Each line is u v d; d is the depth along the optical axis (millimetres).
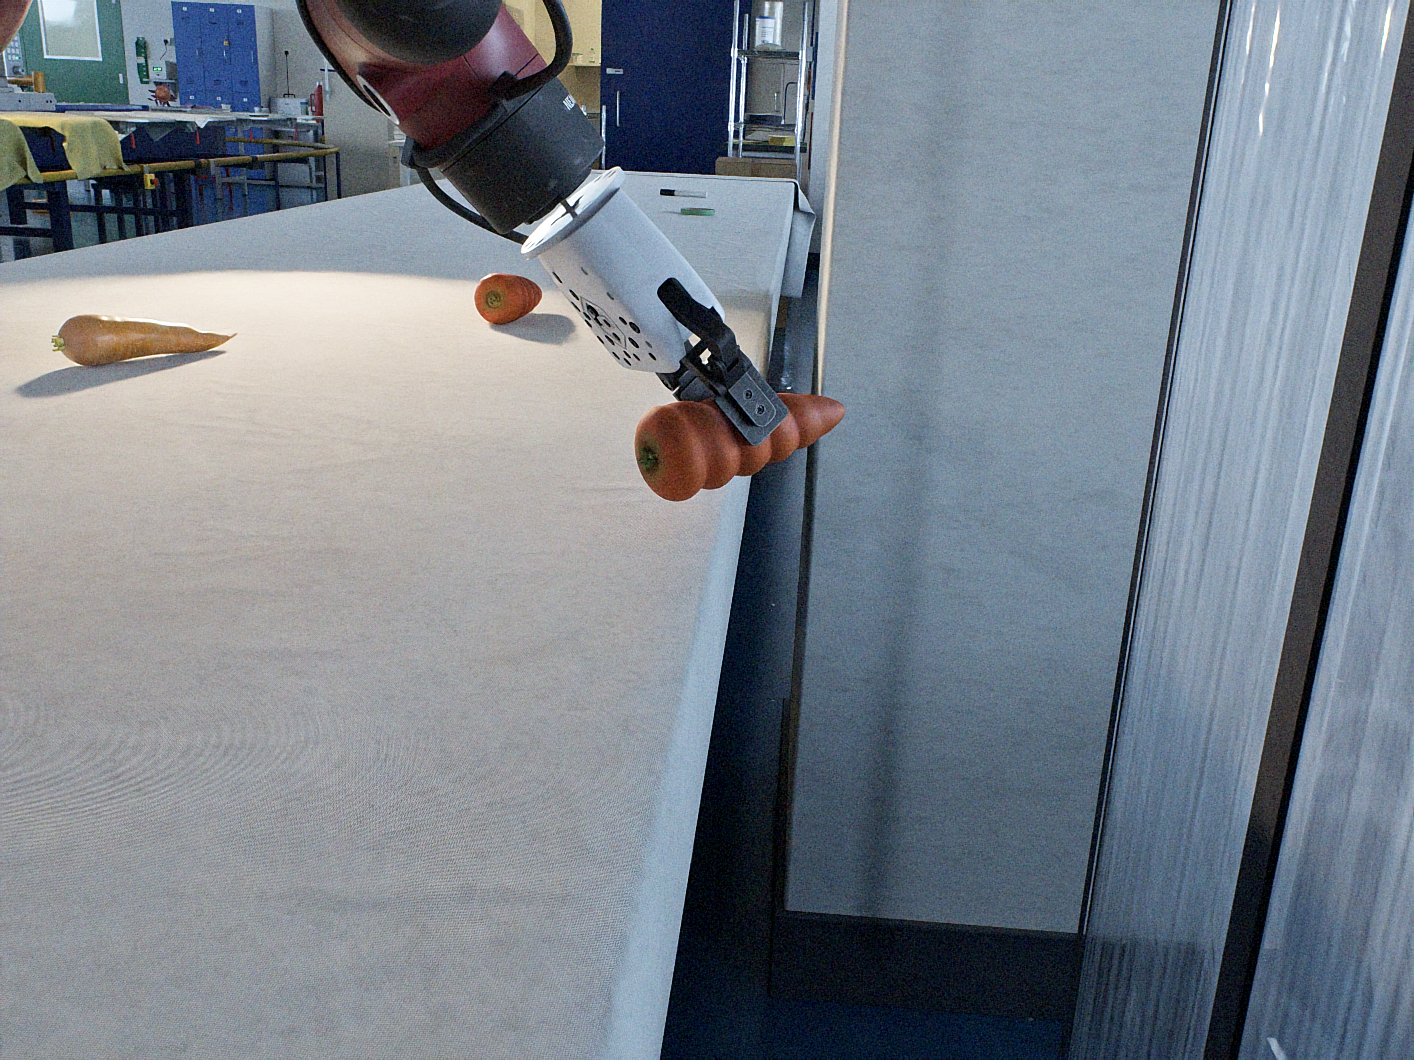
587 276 726
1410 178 723
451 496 883
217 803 494
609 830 486
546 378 1266
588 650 644
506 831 483
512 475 940
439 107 681
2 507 819
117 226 9789
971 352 1377
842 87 1306
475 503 871
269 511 836
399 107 659
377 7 561
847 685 1507
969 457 1413
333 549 770
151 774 512
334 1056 369
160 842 467
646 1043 459
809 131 10246
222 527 801
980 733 1513
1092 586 1448
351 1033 378
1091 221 1327
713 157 11626
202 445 978
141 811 486
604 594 718
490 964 409
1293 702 818
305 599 694
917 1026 1593
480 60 672
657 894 472
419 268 2014
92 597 683
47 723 551
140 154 8215
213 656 620
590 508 870
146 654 620
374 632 655
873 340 1381
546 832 483
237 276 1845
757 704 2431
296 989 395
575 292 762
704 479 780
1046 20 1272
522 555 778
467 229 2630
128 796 496
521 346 1425
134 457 939
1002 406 1393
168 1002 386
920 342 1378
